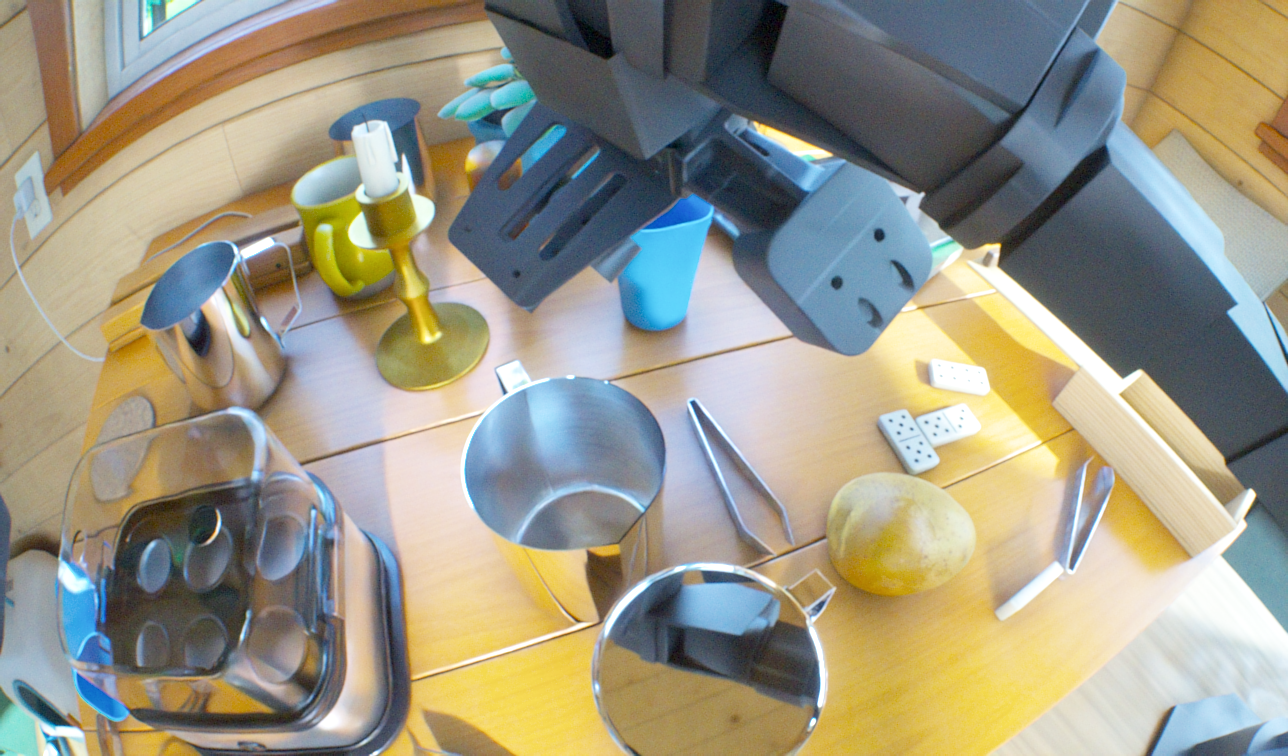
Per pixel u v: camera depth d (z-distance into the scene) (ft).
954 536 0.971
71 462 1.368
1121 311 0.288
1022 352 1.606
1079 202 0.257
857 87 0.292
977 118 0.260
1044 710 0.961
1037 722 1.253
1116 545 1.234
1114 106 0.240
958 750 0.896
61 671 0.895
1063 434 1.432
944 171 0.318
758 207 0.521
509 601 0.922
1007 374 1.532
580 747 0.798
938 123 0.282
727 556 1.063
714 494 1.141
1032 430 1.416
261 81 1.229
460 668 0.830
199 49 0.972
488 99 1.256
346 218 1.093
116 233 1.102
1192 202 0.285
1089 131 0.242
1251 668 1.410
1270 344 0.309
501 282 0.567
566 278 0.579
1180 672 1.382
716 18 0.266
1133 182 0.242
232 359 0.890
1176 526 1.265
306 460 0.982
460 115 1.244
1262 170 2.862
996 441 1.369
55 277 0.867
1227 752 1.049
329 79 1.398
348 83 1.453
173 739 0.520
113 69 0.719
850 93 0.301
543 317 1.353
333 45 1.289
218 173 1.338
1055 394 1.521
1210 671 1.393
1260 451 0.312
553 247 0.623
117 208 1.045
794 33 0.277
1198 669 1.394
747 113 0.339
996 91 0.239
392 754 0.705
